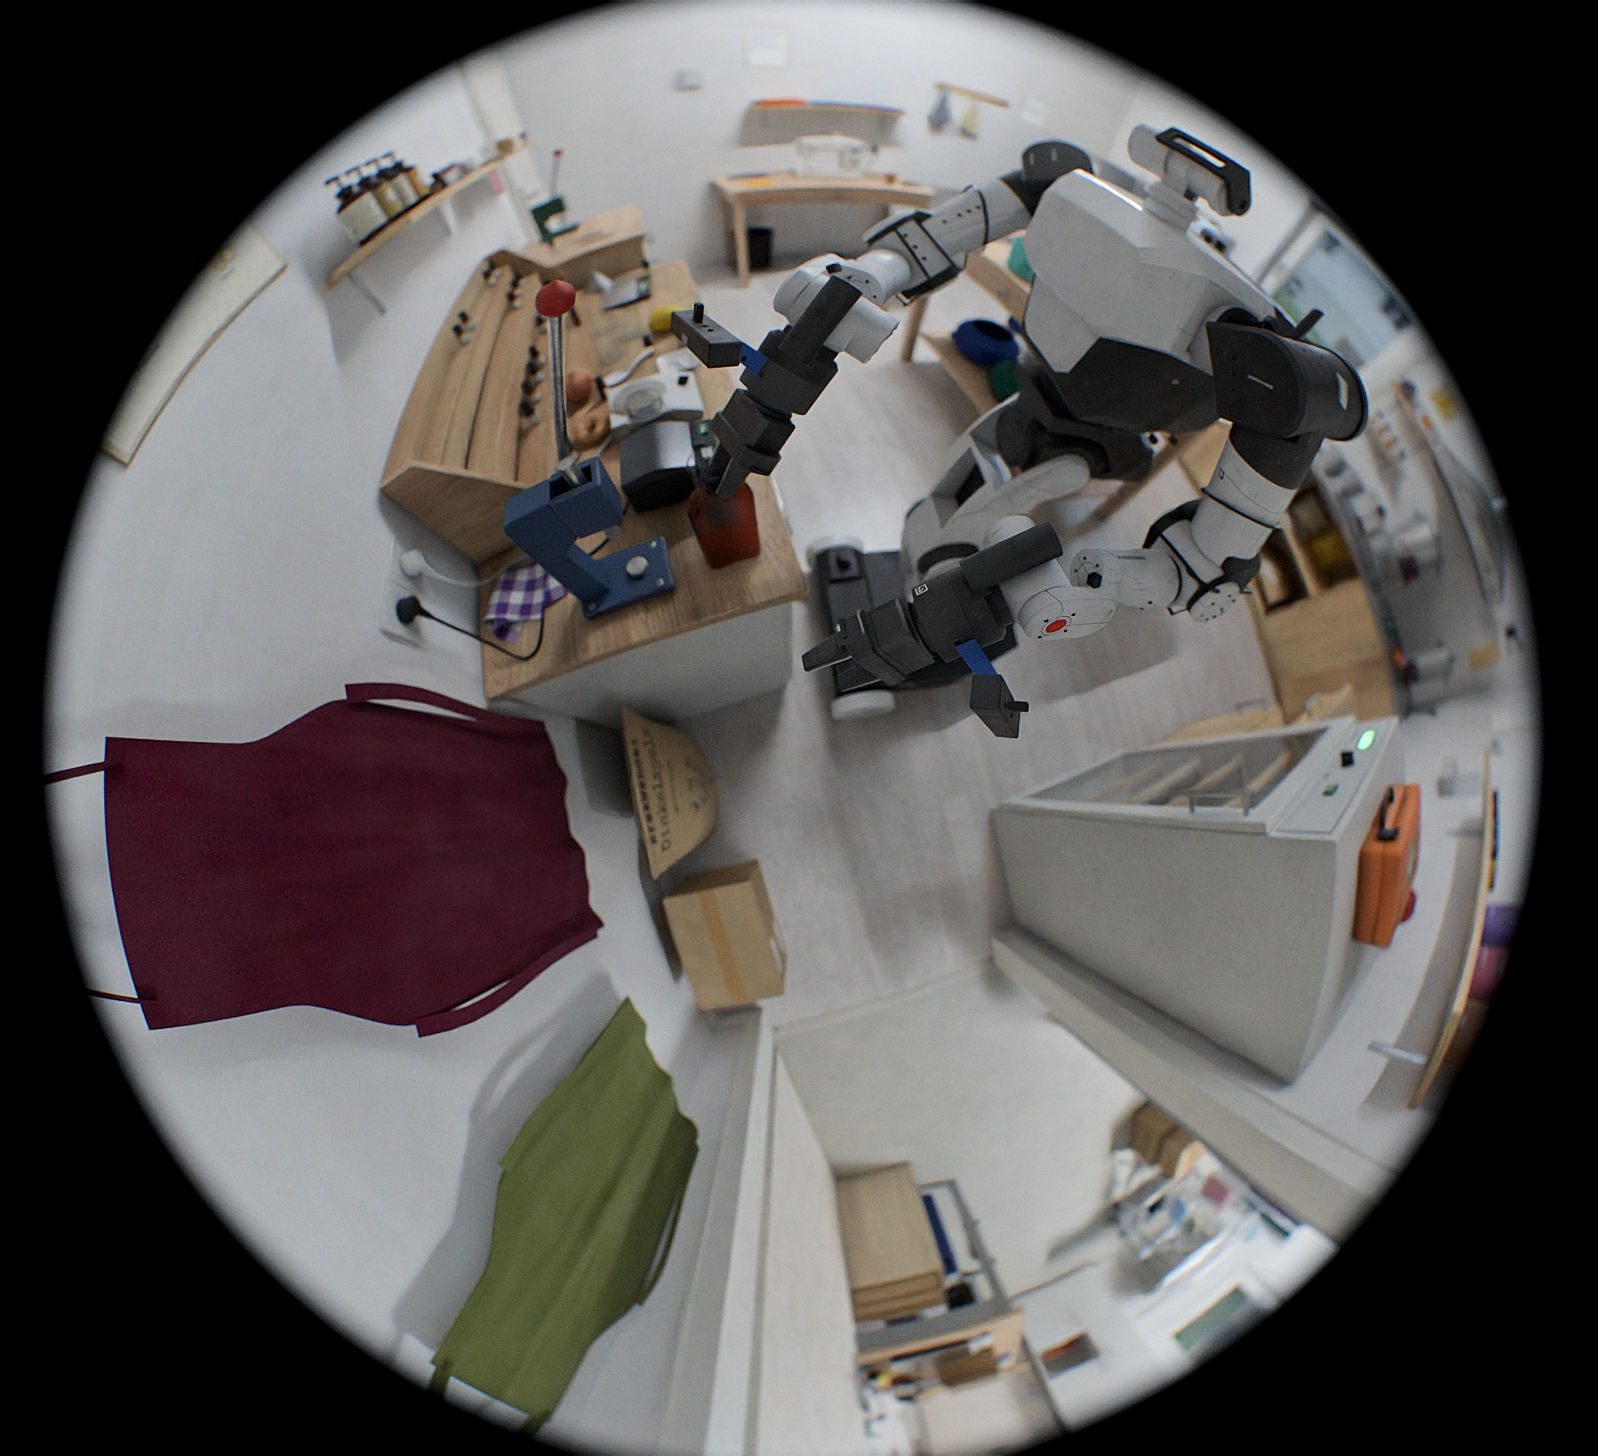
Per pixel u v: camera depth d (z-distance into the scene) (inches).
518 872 21.61
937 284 13.36
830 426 61.38
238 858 5.09
